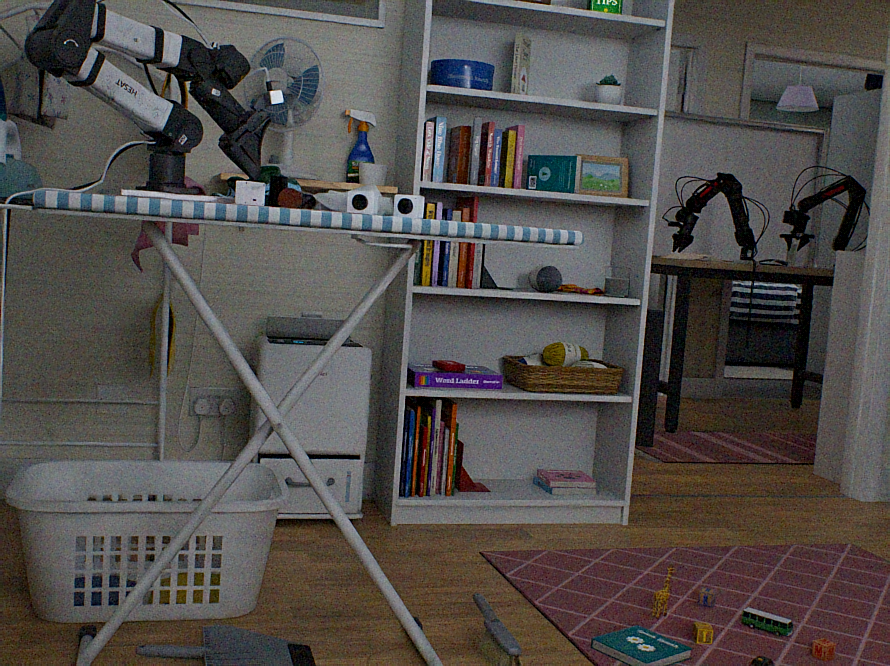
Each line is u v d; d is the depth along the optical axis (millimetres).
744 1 6023
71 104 3015
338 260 3260
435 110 3249
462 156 3145
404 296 3040
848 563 3014
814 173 6019
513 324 3390
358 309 2023
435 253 3081
